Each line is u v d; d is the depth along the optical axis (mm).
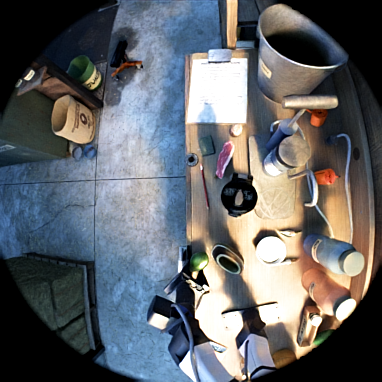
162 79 1687
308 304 540
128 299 1543
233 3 501
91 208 1687
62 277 1267
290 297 553
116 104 1748
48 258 1605
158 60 1718
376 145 440
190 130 668
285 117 611
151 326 1485
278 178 573
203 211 629
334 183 563
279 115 615
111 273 1593
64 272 1338
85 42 1927
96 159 1726
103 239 1636
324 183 533
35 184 1847
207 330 587
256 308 559
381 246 411
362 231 486
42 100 1406
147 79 1716
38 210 1807
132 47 1794
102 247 1631
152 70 1717
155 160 1619
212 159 641
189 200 641
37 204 1816
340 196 556
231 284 591
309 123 595
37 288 1035
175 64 1681
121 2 1935
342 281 527
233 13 544
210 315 591
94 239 1652
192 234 629
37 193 1829
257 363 334
